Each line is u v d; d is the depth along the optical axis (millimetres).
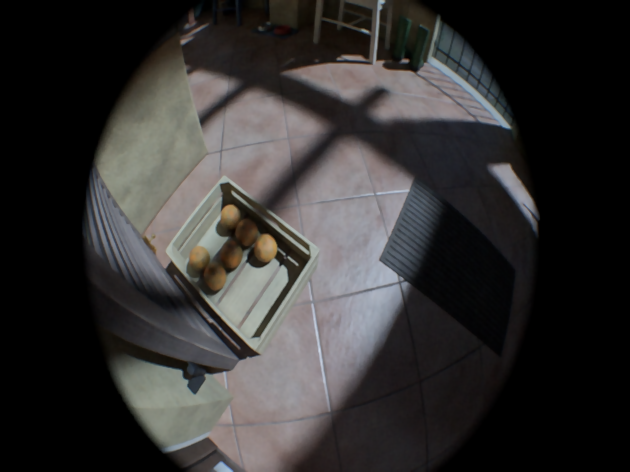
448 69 1550
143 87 501
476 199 967
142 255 505
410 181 968
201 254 721
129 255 366
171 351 299
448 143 1099
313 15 1574
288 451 575
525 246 890
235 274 774
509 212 964
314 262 719
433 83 1361
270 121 1065
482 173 1045
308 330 727
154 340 249
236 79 1220
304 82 1207
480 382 644
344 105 1137
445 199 947
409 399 644
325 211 888
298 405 637
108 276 176
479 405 603
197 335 432
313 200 904
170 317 341
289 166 961
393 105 1174
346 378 674
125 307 181
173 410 278
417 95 1252
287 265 794
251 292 754
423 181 974
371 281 795
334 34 1543
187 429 373
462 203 947
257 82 1202
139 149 625
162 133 694
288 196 906
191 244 780
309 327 731
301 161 974
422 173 992
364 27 1606
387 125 1098
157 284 440
